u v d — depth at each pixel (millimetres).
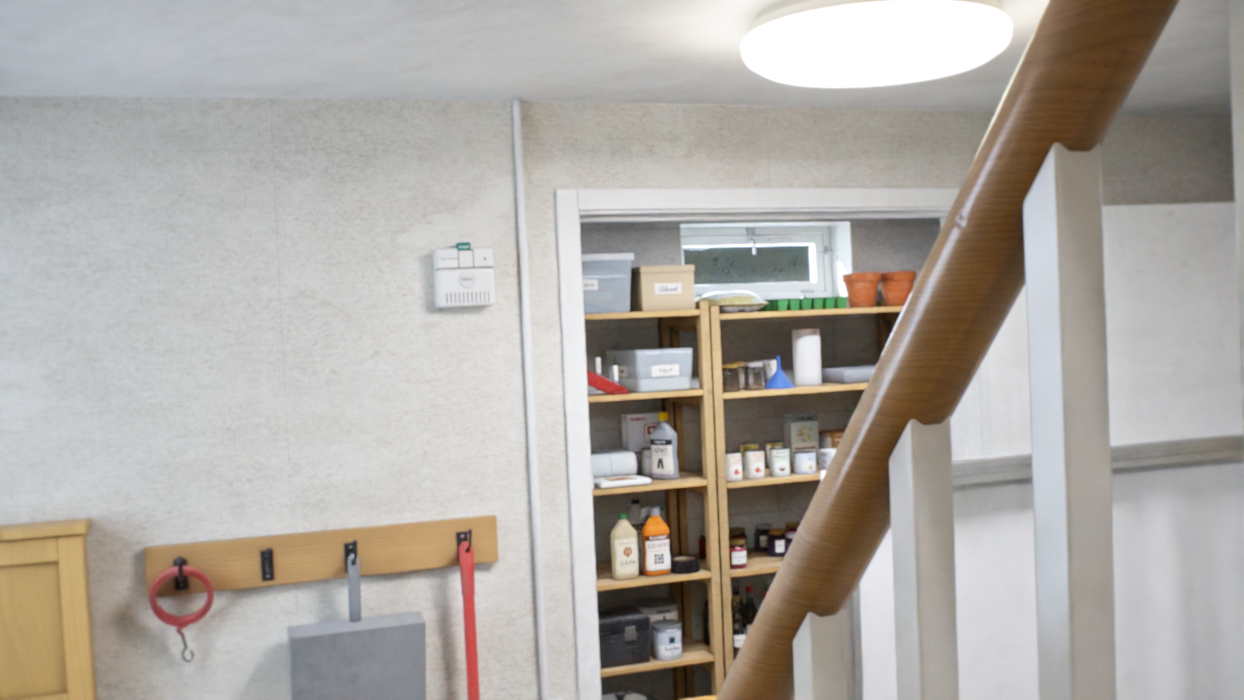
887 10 1638
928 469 570
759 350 5264
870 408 581
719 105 2565
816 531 638
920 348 544
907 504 573
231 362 2243
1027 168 476
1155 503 2513
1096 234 472
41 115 2128
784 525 5313
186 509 2218
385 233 2335
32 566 2061
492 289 2369
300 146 2280
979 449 2798
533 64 2091
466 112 2385
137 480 2189
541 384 2442
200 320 2223
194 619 2189
